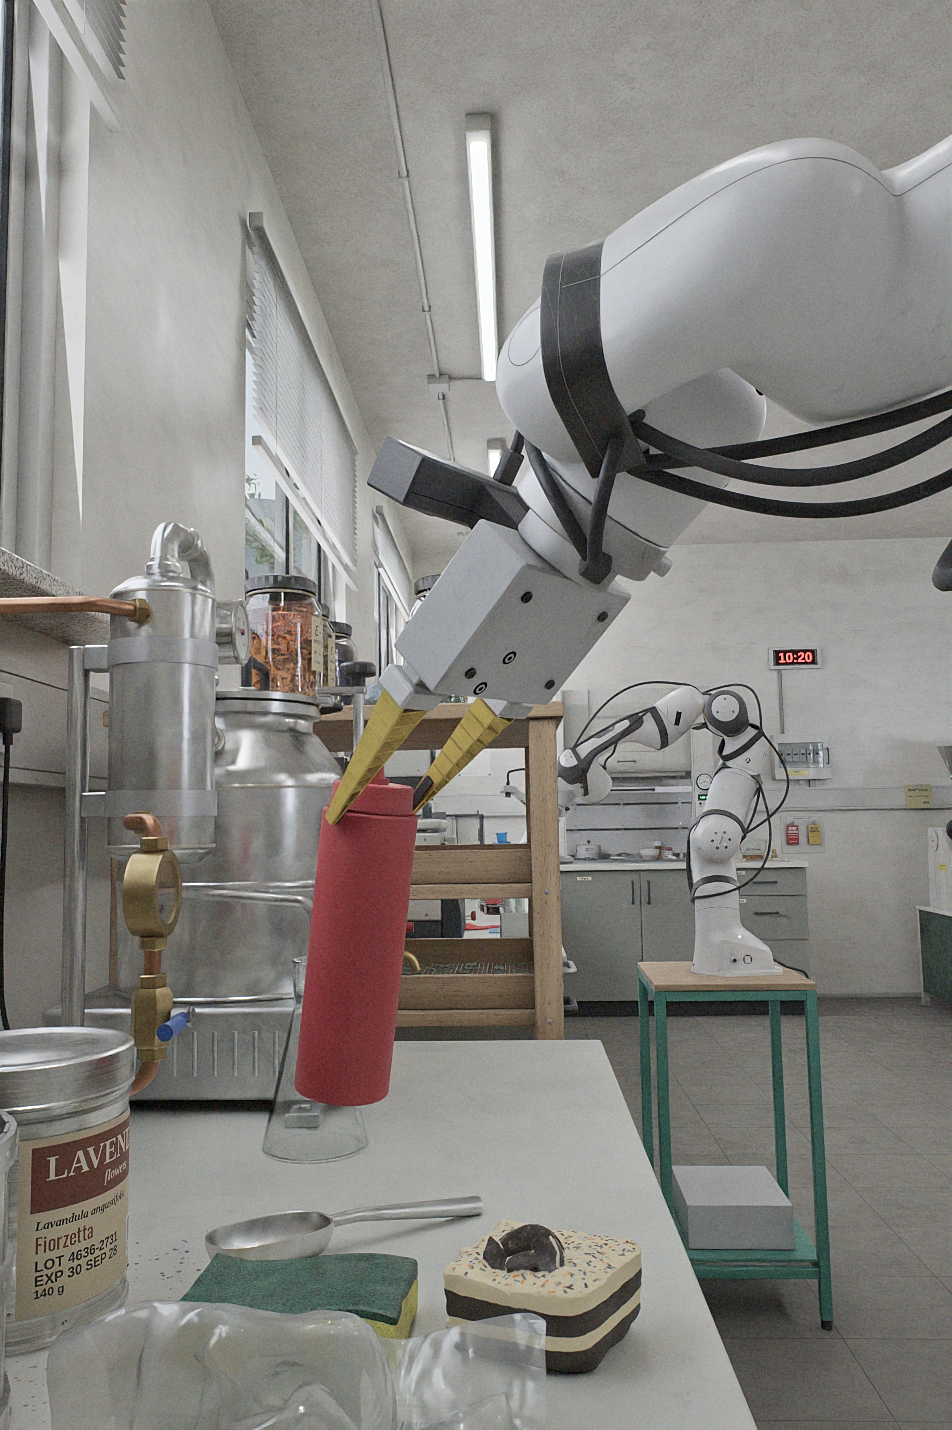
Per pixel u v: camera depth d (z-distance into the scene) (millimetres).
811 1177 3423
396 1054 1164
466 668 506
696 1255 2456
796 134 2914
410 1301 525
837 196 356
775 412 4899
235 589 2549
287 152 2955
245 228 2727
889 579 7119
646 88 2721
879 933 6891
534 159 3004
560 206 3235
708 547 7202
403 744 1712
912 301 370
